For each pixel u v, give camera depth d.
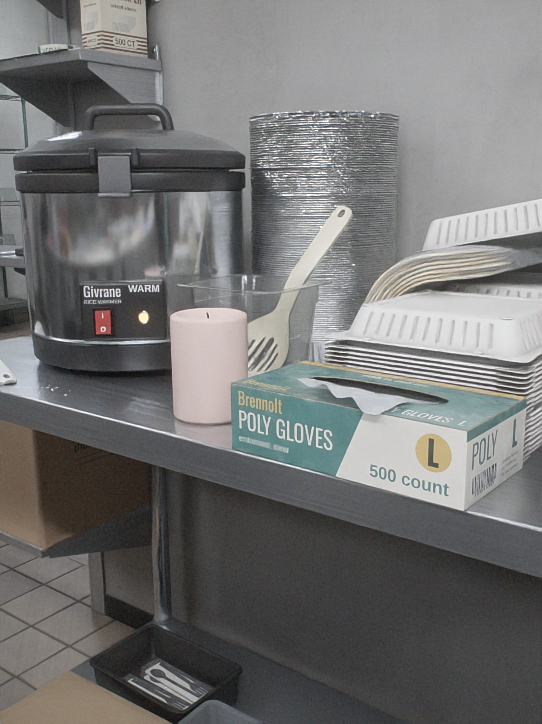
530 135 1.226
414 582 1.513
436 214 1.346
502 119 1.248
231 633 1.855
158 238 1.140
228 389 0.955
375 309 0.921
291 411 0.807
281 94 1.492
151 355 1.176
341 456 0.777
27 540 1.684
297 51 1.453
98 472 1.754
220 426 0.953
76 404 1.054
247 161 1.570
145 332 1.151
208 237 1.184
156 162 1.112
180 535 1.901
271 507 1.703
